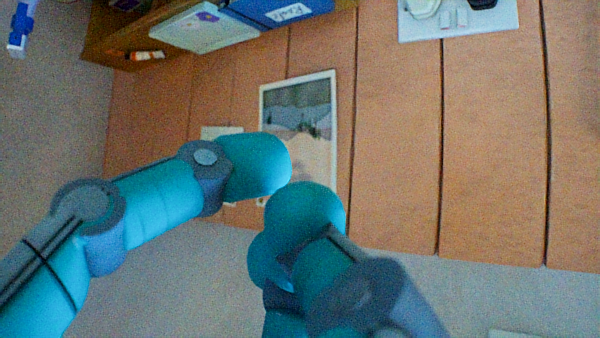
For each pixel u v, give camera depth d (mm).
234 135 108
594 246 313
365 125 484
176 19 518
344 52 513
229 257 551
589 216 318
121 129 886
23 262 60
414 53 450
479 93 397
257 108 603
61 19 819
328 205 85
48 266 61
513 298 330
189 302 500
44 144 803
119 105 907
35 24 767
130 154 846
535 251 346
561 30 345
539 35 359
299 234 82
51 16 797
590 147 323
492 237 375
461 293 360
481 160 391
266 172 106
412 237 432
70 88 853
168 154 744
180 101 736
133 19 817
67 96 847
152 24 558
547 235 344
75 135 869
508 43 379
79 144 879
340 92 512
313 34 549
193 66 726
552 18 351
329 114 515
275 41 594
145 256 635
